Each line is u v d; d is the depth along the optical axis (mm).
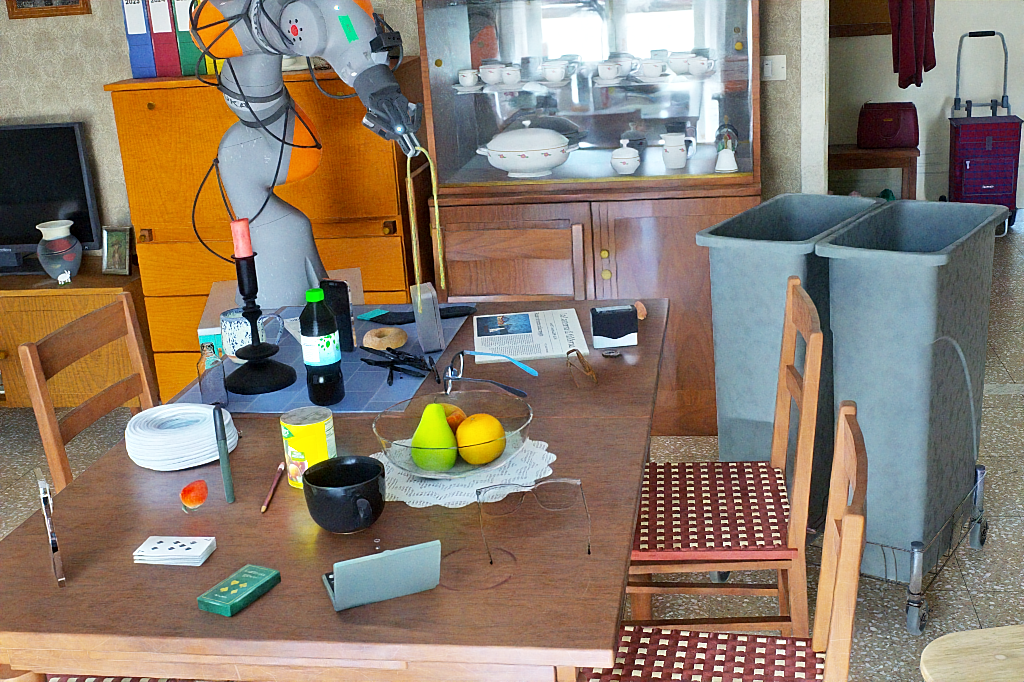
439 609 1458
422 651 1388
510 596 1476
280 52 2401
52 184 4164
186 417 2009
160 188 3847
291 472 1823
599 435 1941
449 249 3089
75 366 4089
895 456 2639
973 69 6175
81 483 1896
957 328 2633
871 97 6295
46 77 4272
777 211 3061
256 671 1540
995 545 3101
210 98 3731
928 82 6229
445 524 1675
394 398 2159
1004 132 5925
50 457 2382
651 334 2421
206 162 3796
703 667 1857
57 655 1582
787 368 2445
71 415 2459
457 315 2612
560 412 2048
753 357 2764
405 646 1390
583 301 2677
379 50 2188
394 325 2589
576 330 2455
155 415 2005
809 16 3798
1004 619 2771
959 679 1789
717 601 2932
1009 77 6160
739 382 2807
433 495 1766
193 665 1553
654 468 2565
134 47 3863
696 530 2286
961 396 2757
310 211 3792
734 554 2203
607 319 2331
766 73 3868
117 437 4249
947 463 2742
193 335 3987
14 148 4145
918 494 2648
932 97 6248
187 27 3815
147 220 3888
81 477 1919
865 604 2874
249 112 2729
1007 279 5364
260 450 1977
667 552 2216
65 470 2396
